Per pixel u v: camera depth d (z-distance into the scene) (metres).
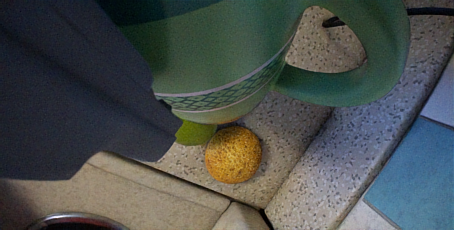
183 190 0.295
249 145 0.263
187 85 0.063
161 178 0.282
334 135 0.294
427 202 0.183
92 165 0.254
